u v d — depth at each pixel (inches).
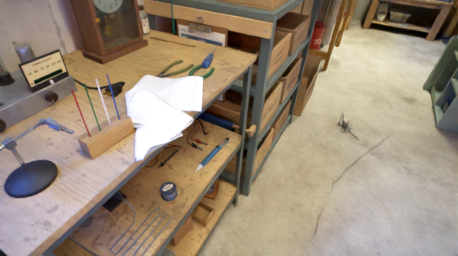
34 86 22.11
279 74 45.91
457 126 75.38
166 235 29.00
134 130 21.41
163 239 28.63
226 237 49.31
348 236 50.09
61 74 23.99
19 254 13.28
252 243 48.52
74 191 16.48
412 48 130.25
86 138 18.17
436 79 92.98
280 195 57.31
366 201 56.62
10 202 15.68
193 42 37.04
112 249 27.52
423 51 127.55
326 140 72.30
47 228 14.46
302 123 78.10
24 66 20.88
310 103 86.89
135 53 33.54
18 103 21.22
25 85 23.20
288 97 61.50
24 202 15.72
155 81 27.14
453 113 74.11
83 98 24.95
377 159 66.97
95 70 29.56
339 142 71.79
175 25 50.32
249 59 33.02
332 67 109.40
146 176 35.53
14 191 15.85
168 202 32.39
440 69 90.87
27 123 21.71
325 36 118.47
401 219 53.31
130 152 19.40
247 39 51.86
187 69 29.87
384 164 65.62
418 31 152.56
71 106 23.84
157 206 31.88
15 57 28.11
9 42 27.15
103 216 30.54
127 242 27.95
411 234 50.74
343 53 121.86
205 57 31.23
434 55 123.95
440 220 53.35
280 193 57.73
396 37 142.64
